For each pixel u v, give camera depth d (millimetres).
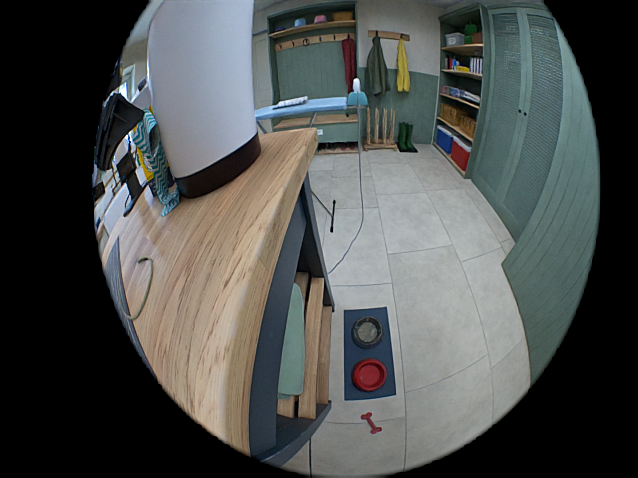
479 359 395
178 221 136
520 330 349
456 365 438
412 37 1879
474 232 1177
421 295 859
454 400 252
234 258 111
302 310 454
